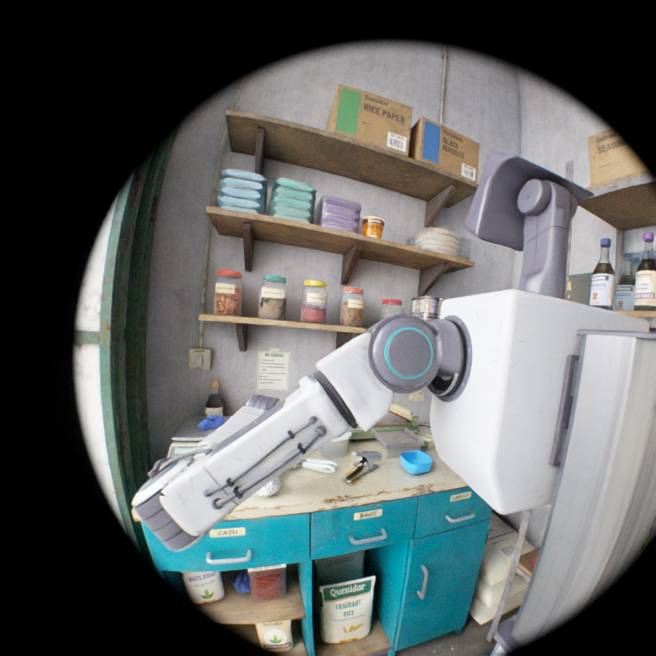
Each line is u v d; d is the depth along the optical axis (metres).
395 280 1.298
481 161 1.412
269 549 0.672
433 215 1.250
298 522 0.696
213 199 0.948
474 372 0.337
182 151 0.884
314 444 0.307
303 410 0.301
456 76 1.292
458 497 0.904
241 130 0.827
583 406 0.276
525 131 1.472
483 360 0.321
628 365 0.233
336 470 0.886
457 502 0.907
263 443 0.291
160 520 0.254
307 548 0.714
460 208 1.393
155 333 0.941
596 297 0.813
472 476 0.352
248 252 0.943
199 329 1.003
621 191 0.738
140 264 0.715
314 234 0.940
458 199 1.254
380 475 0.882
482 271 1.493
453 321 0.390
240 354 1.074
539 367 0.305
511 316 0.287
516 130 1.488
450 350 0.342
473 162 1.116
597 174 0.789
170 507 0.255
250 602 0.779
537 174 0.388
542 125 1.354
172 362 0.977
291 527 0.689
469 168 1.111
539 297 0.296
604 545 0.240
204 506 0.270
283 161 1.033
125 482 0.664
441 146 1.042
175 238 0.929
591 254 1.151
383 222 1.066
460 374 0.358
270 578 0.802
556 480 0.339
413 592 0.889
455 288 1.436
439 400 0.416
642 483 0.234
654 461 0.237
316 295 0.989
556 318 0.306
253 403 0.577
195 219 0.947
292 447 0.300
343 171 1.097
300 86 1.013
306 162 1.039
